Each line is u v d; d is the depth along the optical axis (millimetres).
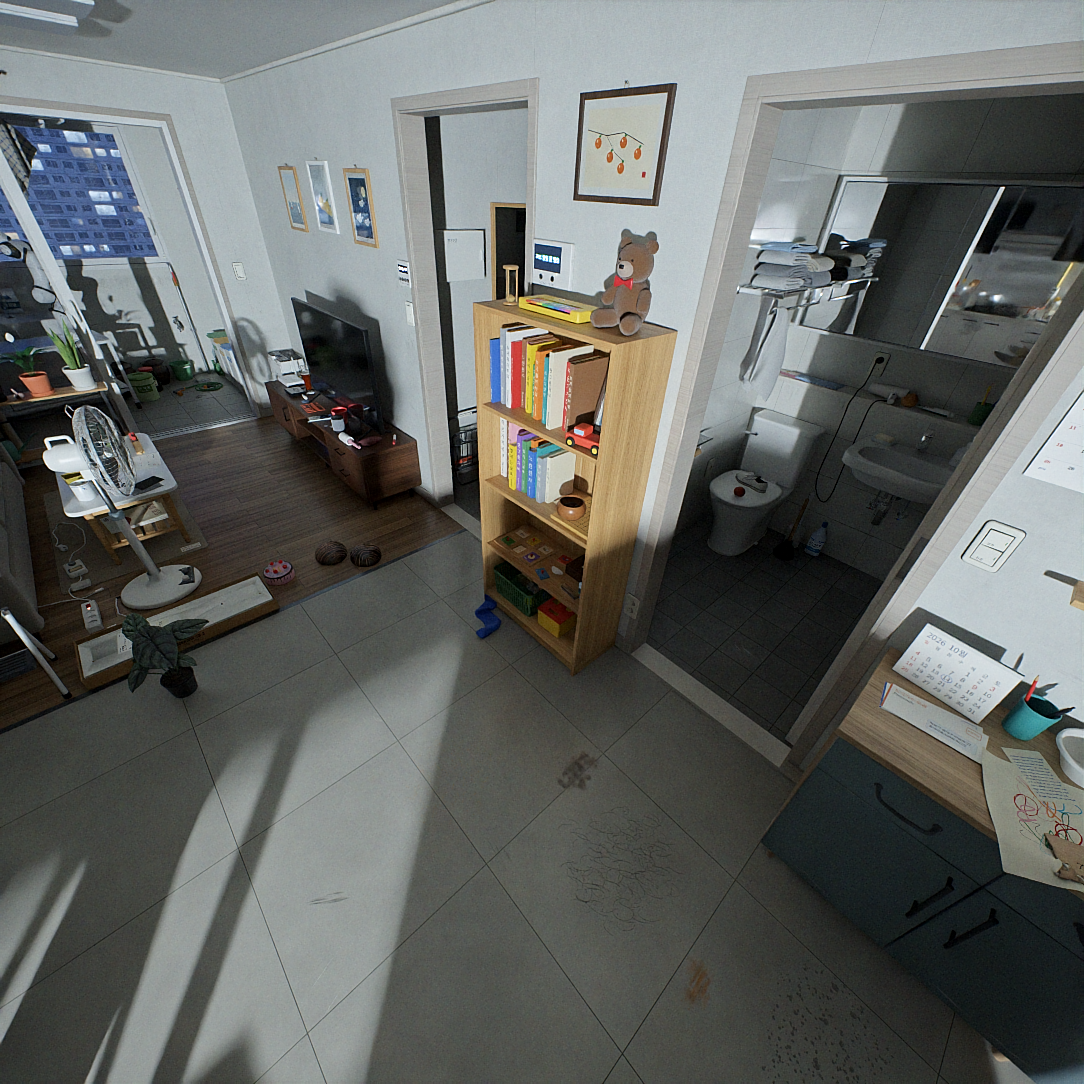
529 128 1647
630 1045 1284
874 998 1384
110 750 1864
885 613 1396
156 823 1664
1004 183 1992
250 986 1342
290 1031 1275
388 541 3032
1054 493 1041
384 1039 1271
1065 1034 1070
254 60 2706
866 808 1230
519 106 1755
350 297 3144
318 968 1379
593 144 1502
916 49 945
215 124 3395
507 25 1574
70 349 3264
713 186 1305
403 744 1941
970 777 1099
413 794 1785
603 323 1488
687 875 1613
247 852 1606
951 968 1224
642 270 1375
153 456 2946
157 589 2514
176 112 3244
